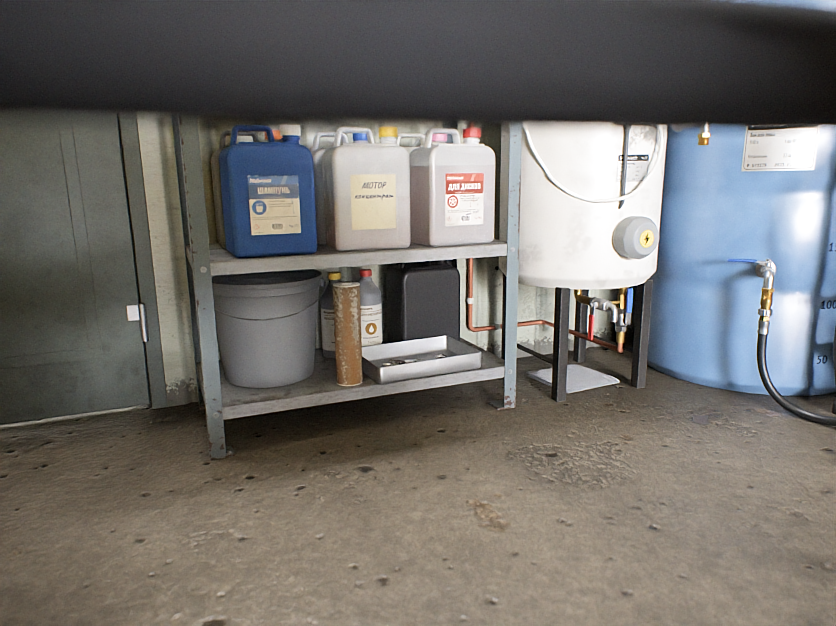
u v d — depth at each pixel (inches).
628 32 8.75
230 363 60.50
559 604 36.91
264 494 49.90
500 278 81.86
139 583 39.42
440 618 35.88
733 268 68.64
